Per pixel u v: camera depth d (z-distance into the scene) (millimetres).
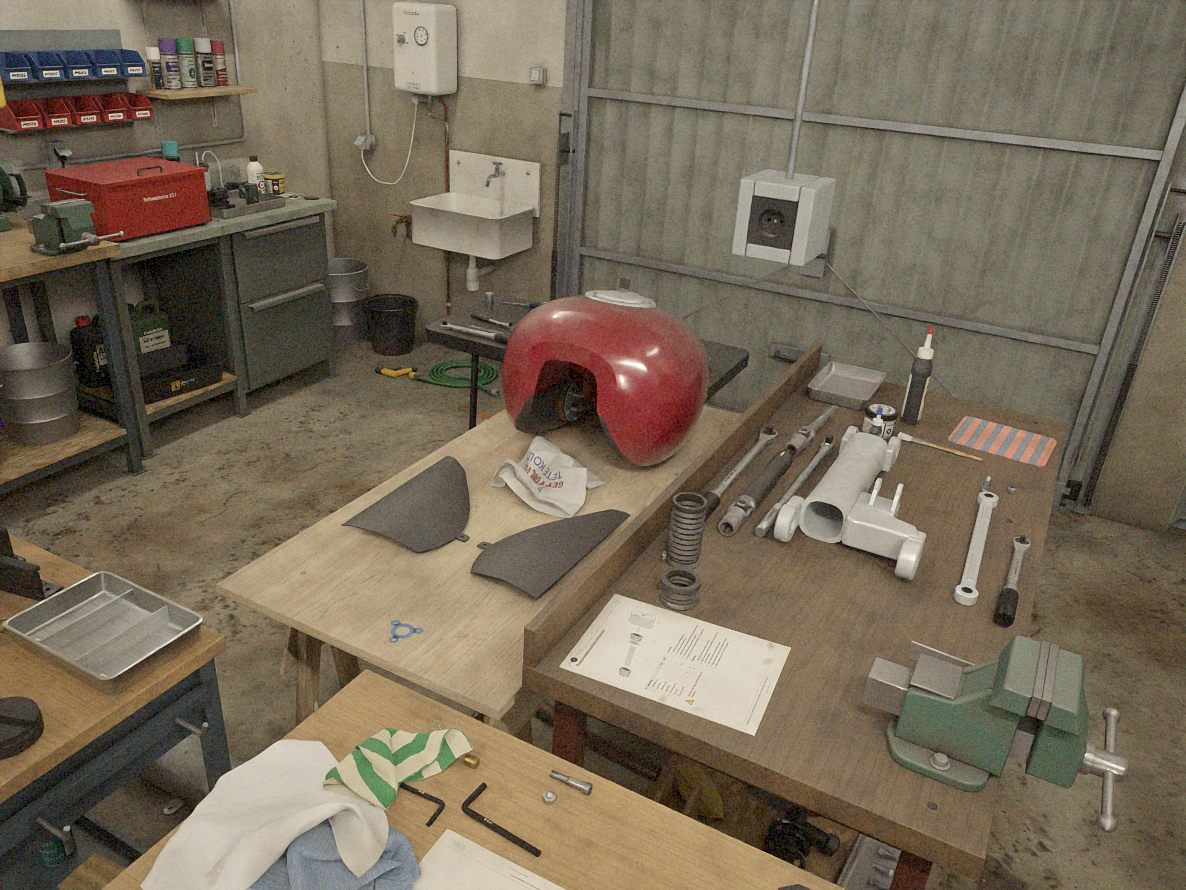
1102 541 3513
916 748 1230
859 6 3425
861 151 3609
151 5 3823
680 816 1152
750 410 2075
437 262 4818
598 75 4017
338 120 4789
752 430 2098
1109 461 3583
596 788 1185
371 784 1154
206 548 3151
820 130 3654
